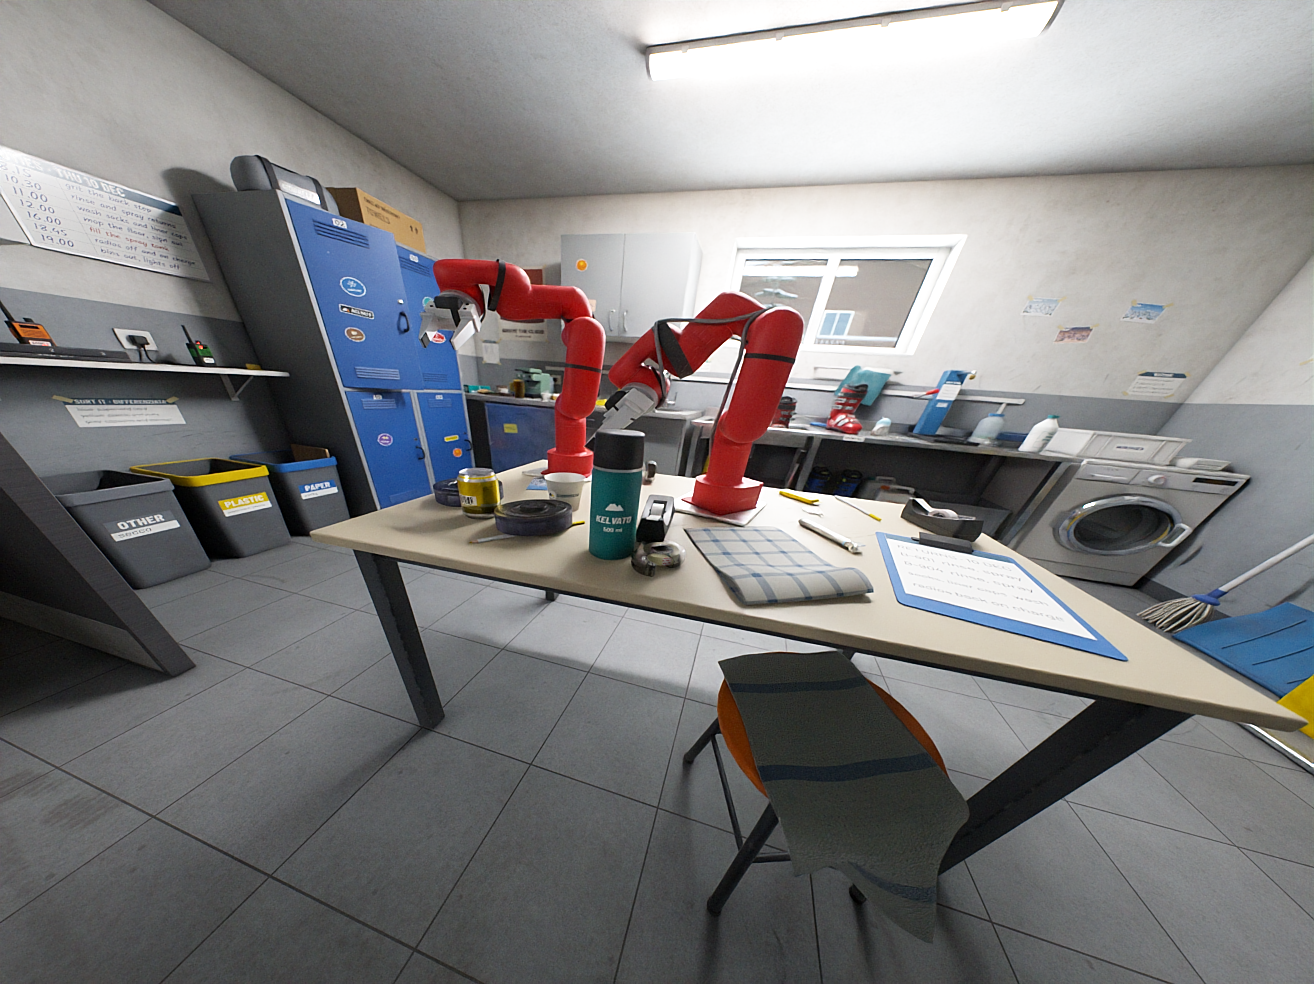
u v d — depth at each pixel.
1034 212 1.737
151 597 1.236
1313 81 1.137
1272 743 0.987
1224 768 0.920
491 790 0.741
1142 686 0.360
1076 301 1.840
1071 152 1.517
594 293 2.150
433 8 1.128
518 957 0.530
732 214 2.040
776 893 0.621
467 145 1.790
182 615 1.164
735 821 0.588
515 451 2.486
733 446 0.709
